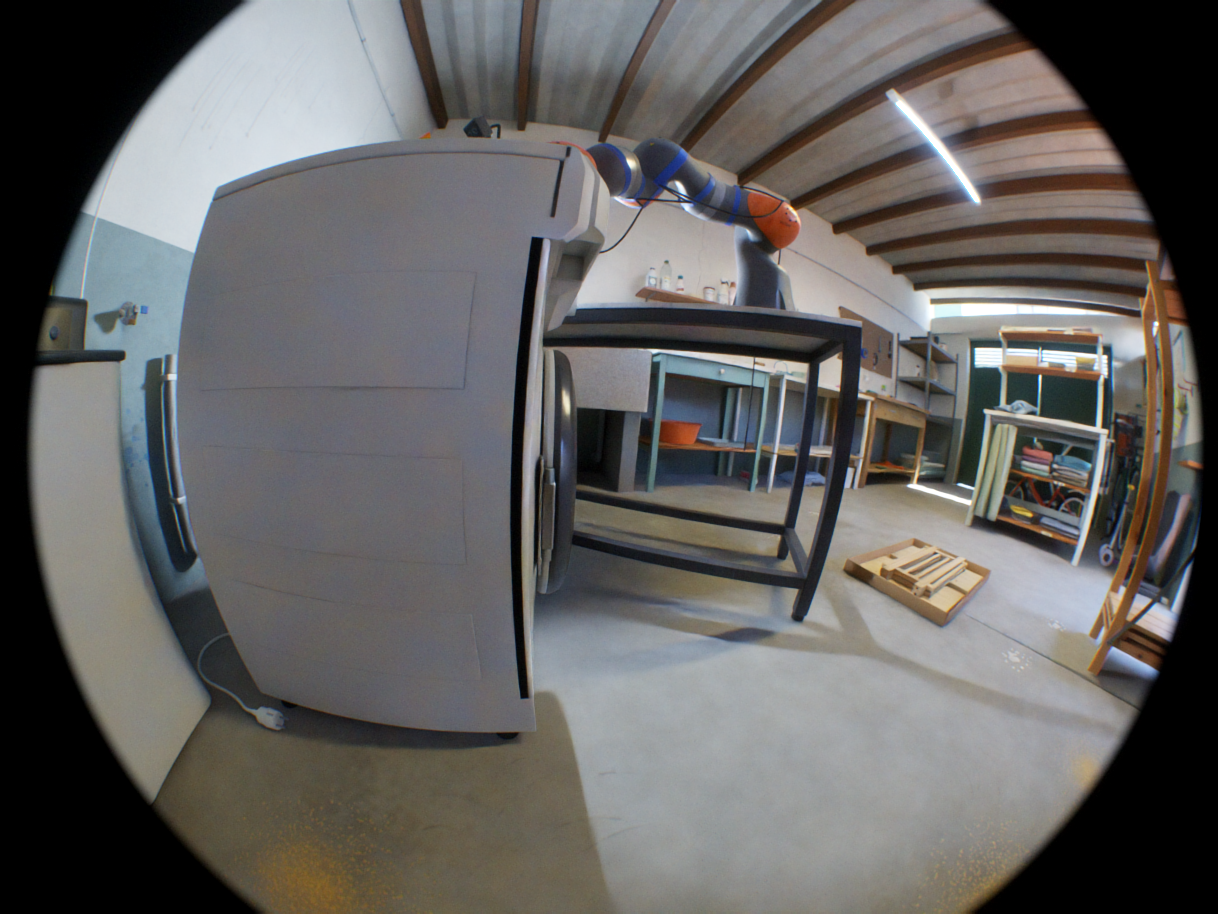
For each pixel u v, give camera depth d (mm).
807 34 559
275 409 239
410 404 286
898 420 2595
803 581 750
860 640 645
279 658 269
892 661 539
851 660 578
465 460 310
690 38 874
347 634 298
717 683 562
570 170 278
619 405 1791
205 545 217
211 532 221
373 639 309
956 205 1359
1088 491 602
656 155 637
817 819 226
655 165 658
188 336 172
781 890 126
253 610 251
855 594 874
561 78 1289
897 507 1955
